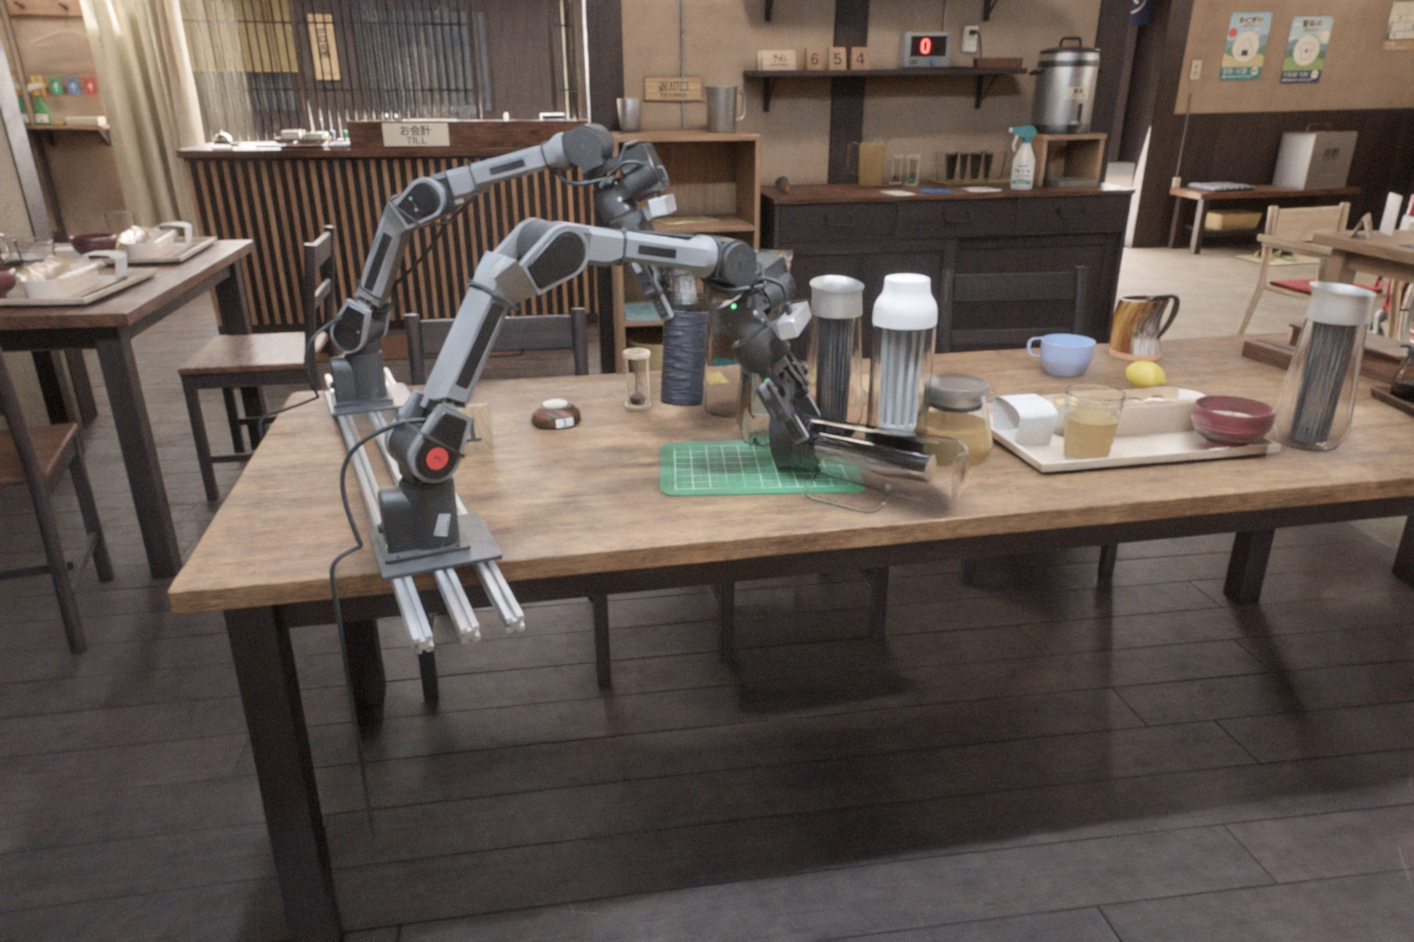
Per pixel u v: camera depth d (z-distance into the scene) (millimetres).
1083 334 3731
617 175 3309
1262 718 2000
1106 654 2217
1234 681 2121
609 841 1682
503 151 4832
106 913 1554
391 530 1164
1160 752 1900
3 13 5666
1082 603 2430
